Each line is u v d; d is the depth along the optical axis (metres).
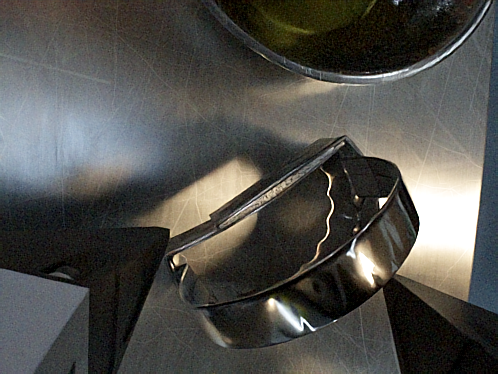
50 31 0.165
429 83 0.204
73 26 0.167
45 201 0.170
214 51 0.180
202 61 0.179
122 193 0.177
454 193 0.212
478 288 1.301
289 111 0.189
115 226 0.177
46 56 0.165
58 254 0.077
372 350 0.209
